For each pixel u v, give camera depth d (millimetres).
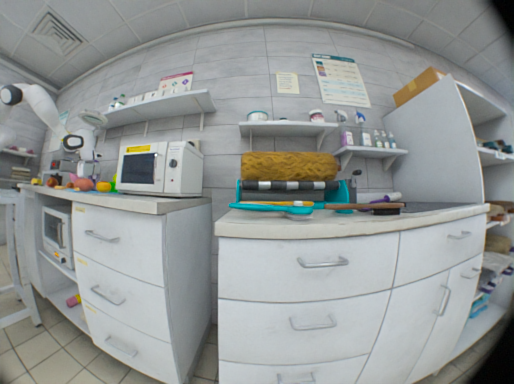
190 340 413
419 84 413
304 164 539
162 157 531
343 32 827
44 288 447
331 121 765
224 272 272
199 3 826
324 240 251
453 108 255
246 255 270
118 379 255
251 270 265
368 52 773
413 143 496
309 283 243
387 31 735
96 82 1197
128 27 930
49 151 1213
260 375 216
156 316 314
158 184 520
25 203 529
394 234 223
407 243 212
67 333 351
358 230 232
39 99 360
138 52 1131
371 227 227
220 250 279
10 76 655
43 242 501
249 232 265
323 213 378
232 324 252
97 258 368
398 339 165
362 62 773
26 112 996
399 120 572
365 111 735
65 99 1323
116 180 558
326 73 799
